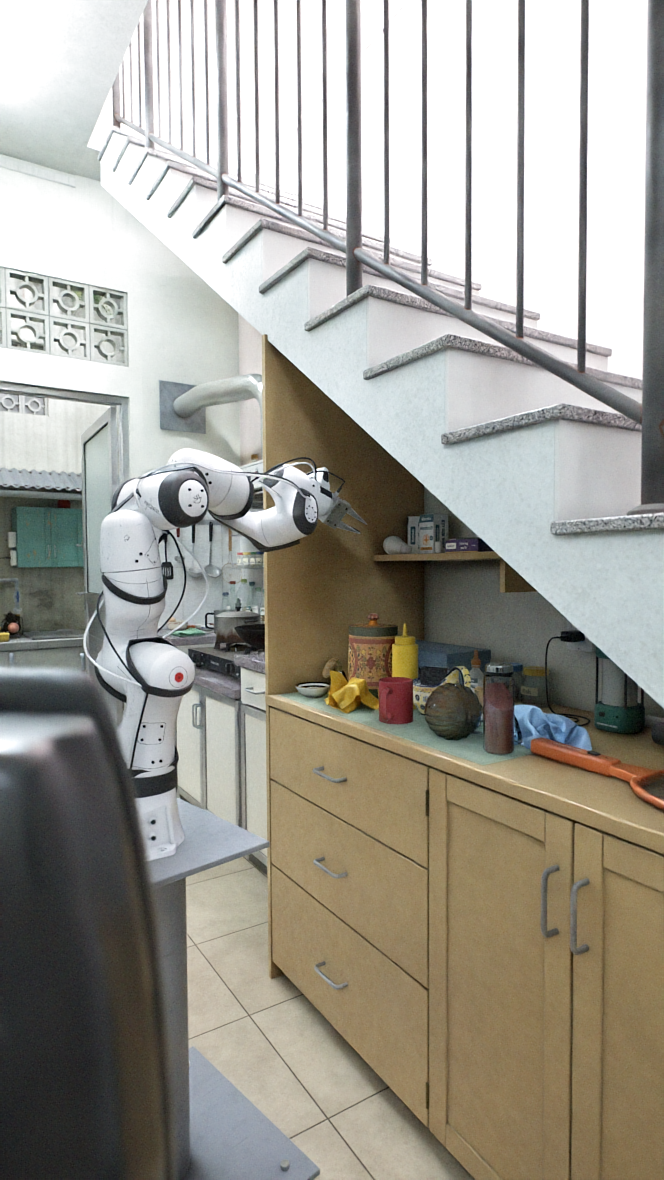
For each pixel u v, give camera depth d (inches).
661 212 36.66
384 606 83.64
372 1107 58.53
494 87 90.21
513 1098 45.95
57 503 231.51
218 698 114.51
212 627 141.80
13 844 7.60
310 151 131.04
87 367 143.21
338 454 79.31
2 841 7.57
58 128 125.59
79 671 10.77
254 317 76.55
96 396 145.47
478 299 77.31
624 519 37.18
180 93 98.99
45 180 137.64
